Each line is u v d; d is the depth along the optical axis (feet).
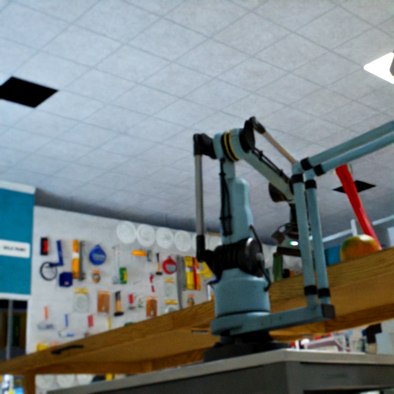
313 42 23.669
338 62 25.177
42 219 33.316
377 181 38.158
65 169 31.826
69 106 26.108
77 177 32.907
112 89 25.242
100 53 22.862
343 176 5.102
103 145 29.781
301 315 3.763
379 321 6.154
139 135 29.224
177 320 5.316
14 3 19.822
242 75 25.320
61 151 29.891
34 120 26.870
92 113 26.842
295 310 3.792
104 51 22.775
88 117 27.125
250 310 4.035
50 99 25.428
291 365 3.027
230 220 4.318
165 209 38.770
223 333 4.056
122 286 35.464
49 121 27.092
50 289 32.397
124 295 35.371
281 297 4.633
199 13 21.340
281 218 42.809
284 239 5.398
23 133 27.832
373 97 28.208
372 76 26.481
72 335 32.214
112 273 35.276
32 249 32.393
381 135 3.839
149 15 21.145
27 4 19.937
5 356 43.876
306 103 28.068
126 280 35.633
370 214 44.093
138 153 30.998
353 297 5.577
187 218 40.778
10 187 32.535
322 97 27.713
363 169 36.112
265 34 22.881
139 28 21.744
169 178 34.333
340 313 6.310
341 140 32.113
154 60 23.662
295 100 27.710
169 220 40.775
